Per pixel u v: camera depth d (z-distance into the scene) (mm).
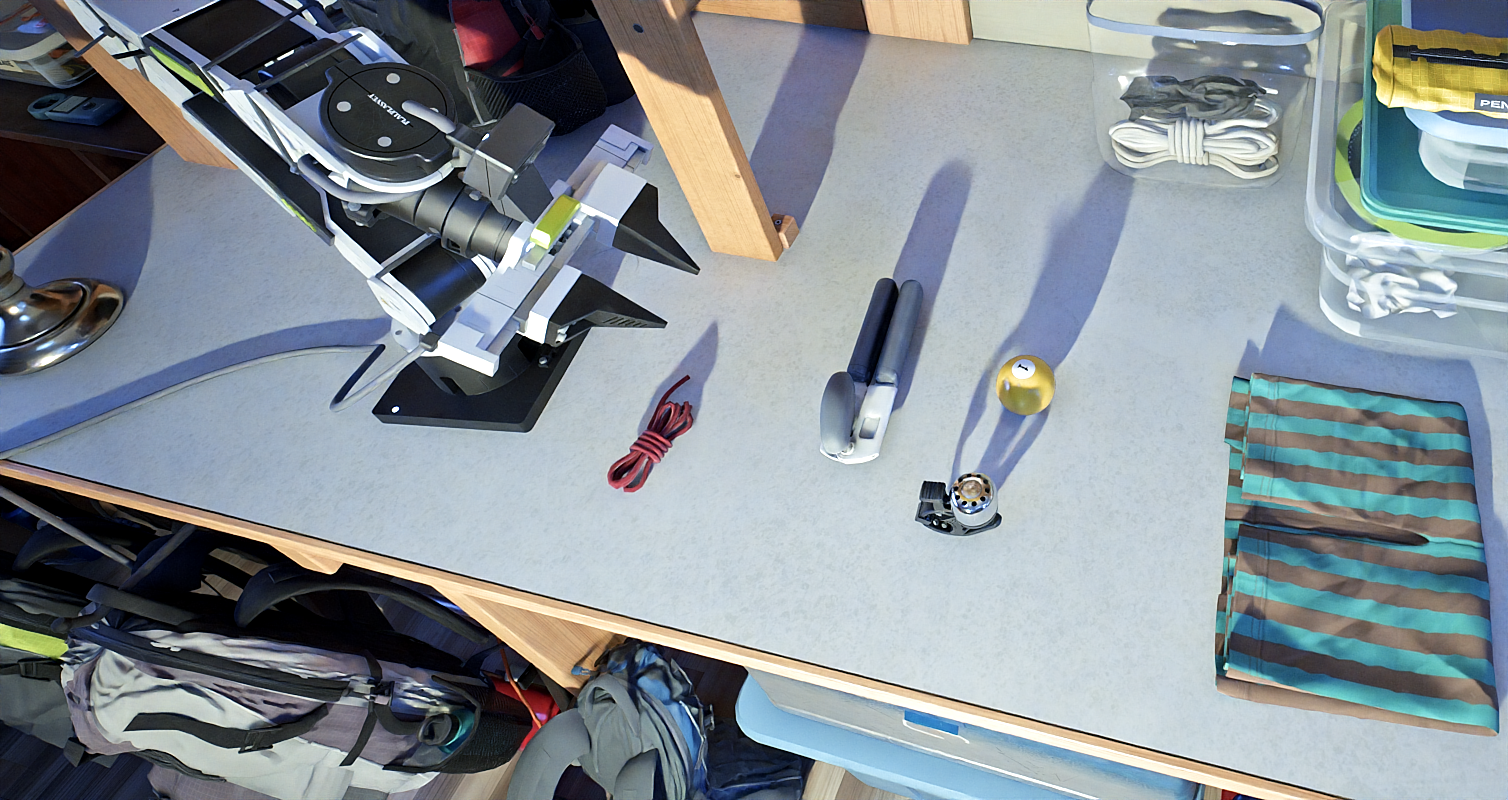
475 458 801
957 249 959
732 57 1203
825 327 892
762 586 717
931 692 661
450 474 791
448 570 732
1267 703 649
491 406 820
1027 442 799
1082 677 666
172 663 867
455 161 562
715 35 1239
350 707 1000
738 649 685
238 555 1779
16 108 1360
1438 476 756
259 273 958
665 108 820
